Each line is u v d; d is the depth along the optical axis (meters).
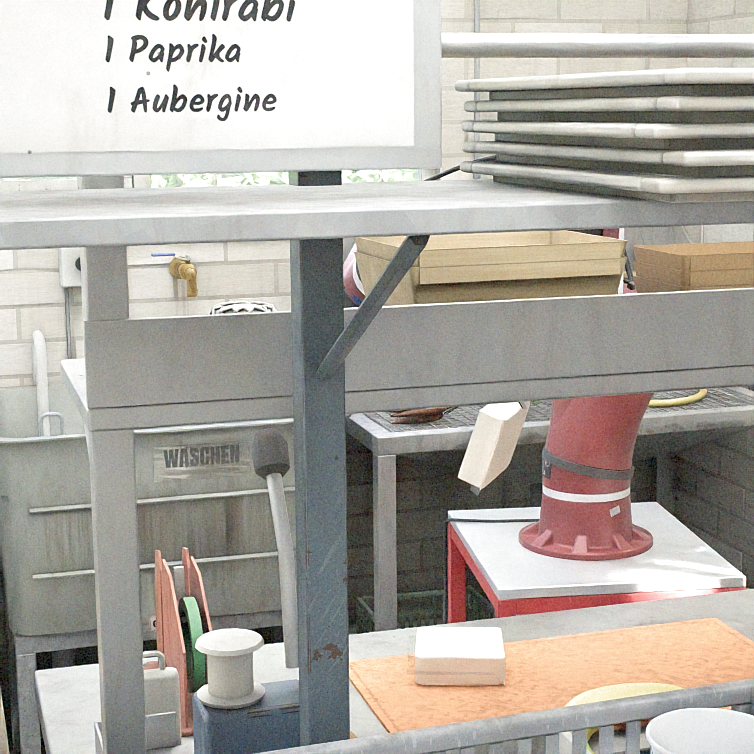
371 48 0.956
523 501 3.986
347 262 2.366
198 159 0.936
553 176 0.865
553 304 1.141
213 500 3.084
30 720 3.080
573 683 1.704
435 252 1.159
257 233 0.739
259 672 1.760
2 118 0.897
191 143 0.932
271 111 0.944
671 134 0.741
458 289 1.174
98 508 1.069
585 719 1.042
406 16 0.959
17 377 3.544
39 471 2.964
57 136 0.908
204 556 3.105
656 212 0.800
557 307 1.142
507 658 1.783
